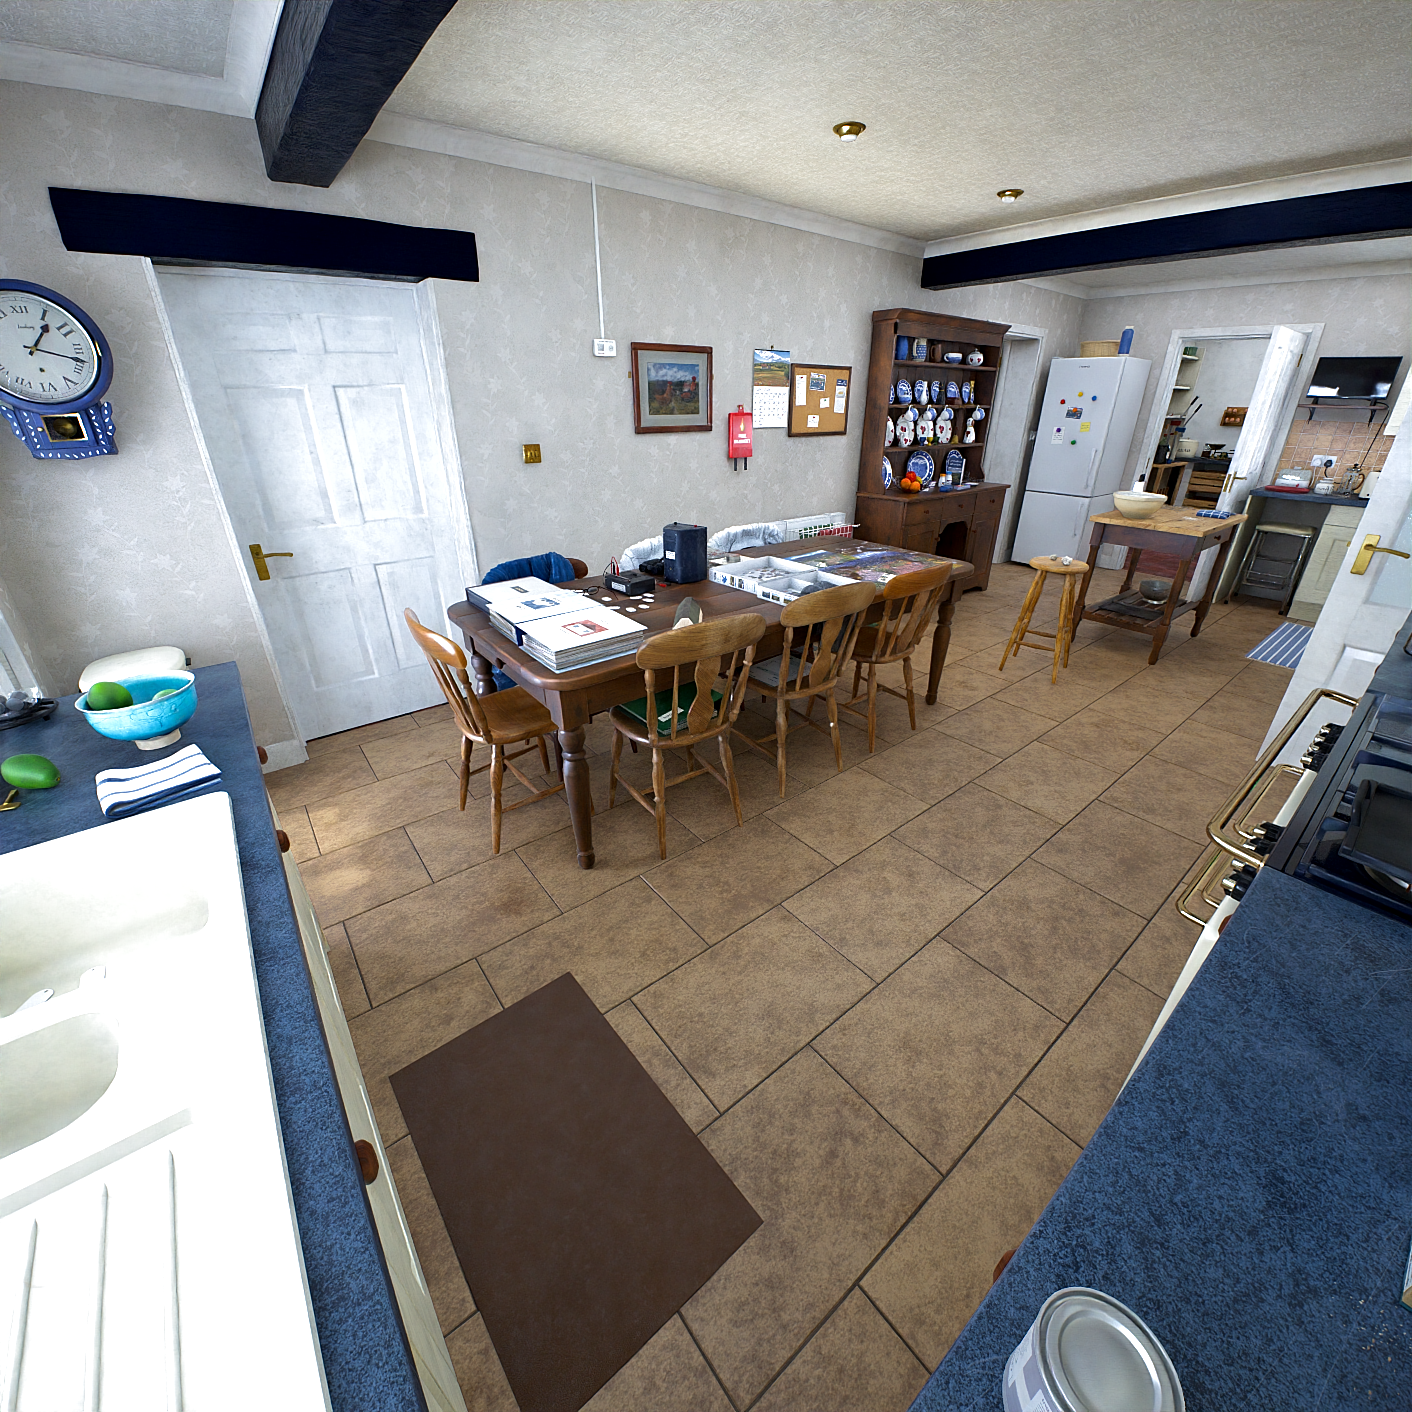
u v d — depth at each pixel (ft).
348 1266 1.405
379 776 8.776
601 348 9.651
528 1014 5.320
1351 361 13.938
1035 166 8.685
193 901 3.118
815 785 8.572
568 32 5.517
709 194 9.852
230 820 2.925
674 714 6.484
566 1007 5.385
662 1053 5.019
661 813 6.987
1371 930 2.301
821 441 13.455
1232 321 15.710
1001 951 5.936
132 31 5.166
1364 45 5.314
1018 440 18.643
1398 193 7.970
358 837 7.534
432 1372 2.256
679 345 10.498
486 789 8.483
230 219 6.607
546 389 9.470
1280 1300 1.324
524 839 7.509
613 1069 4.875
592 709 6.232
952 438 15.623
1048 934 6.119
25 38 5.125
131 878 2.918
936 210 10.845
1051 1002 5.414
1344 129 7.029
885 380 13.251
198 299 7.129
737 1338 3.422
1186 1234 1.449
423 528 9.637
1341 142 7.375
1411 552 7.323
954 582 9.683
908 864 7.082
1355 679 7.888
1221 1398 1.185
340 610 9.319
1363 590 7.587
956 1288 3.614
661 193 9.438
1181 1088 1.777
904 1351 3.360
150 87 5.875
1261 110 6.704
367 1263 1.412
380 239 7.502
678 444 11.267
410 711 10.530
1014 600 16.501
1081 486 17.827
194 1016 1.973
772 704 10.841
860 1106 4.620
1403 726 3.915
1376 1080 1.774
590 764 9.065
